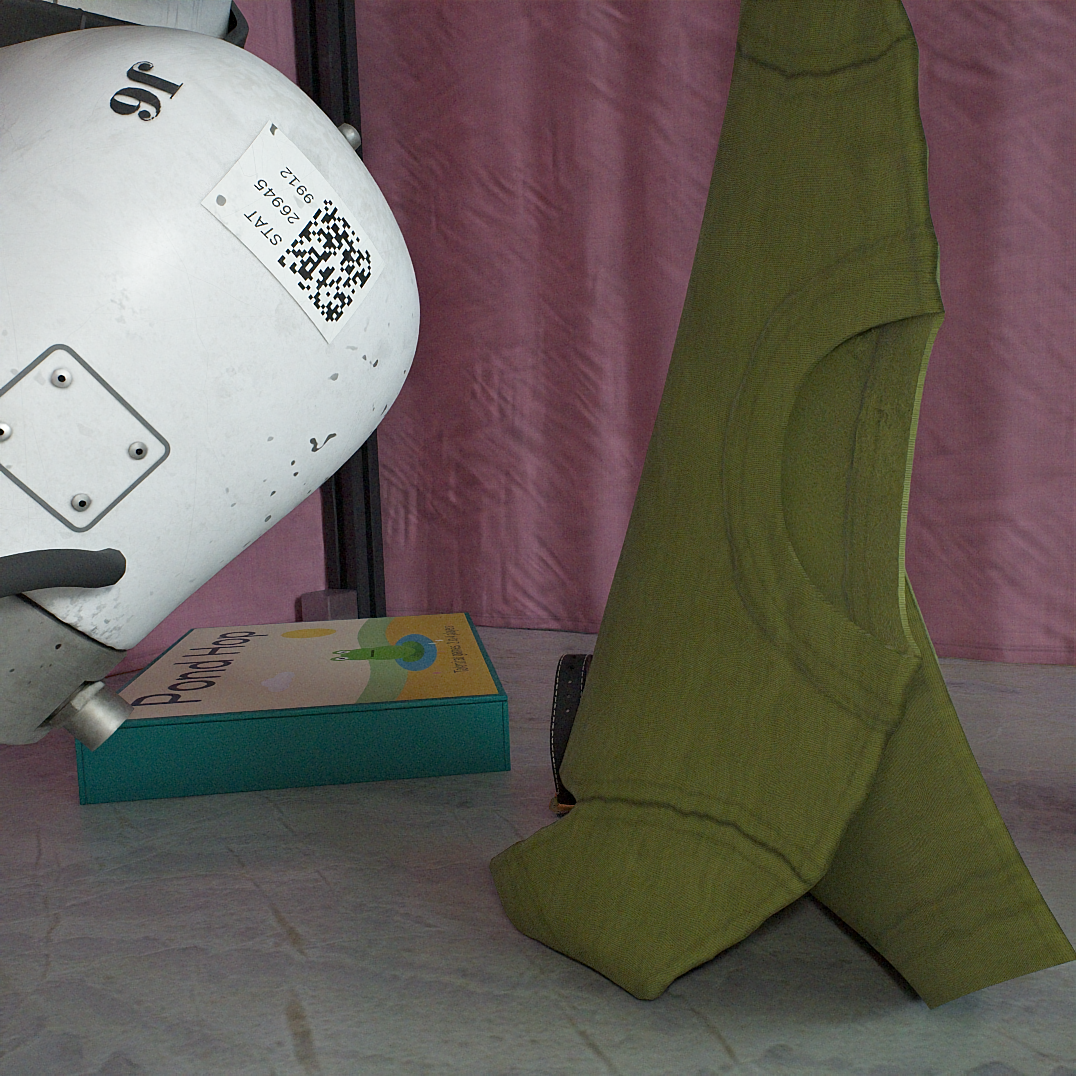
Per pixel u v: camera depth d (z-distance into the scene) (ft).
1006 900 0.717
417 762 1.660
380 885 1.251
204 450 0.482
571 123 2.805
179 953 1.097
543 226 2.898
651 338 2.745
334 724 1.636
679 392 1.057
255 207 0.462
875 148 0.828
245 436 0.494
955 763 0.757
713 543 0.991
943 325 2.364
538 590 3.021
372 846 1.378
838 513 0.888
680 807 0.975
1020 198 2.244
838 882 0.965
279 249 0.472
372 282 0.518
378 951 1.084
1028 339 2.265
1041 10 2.196
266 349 0.482
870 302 0.830
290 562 3.135
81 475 0.450
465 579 3.140
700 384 1.023
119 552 0.473
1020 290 2.261
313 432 0.527
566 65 2.797
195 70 0.461
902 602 0.813
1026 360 2.270
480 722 1.668
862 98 0.844
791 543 0.938
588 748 1.091
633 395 2.805
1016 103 2.229
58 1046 0.929
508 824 1.440
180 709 1.656
